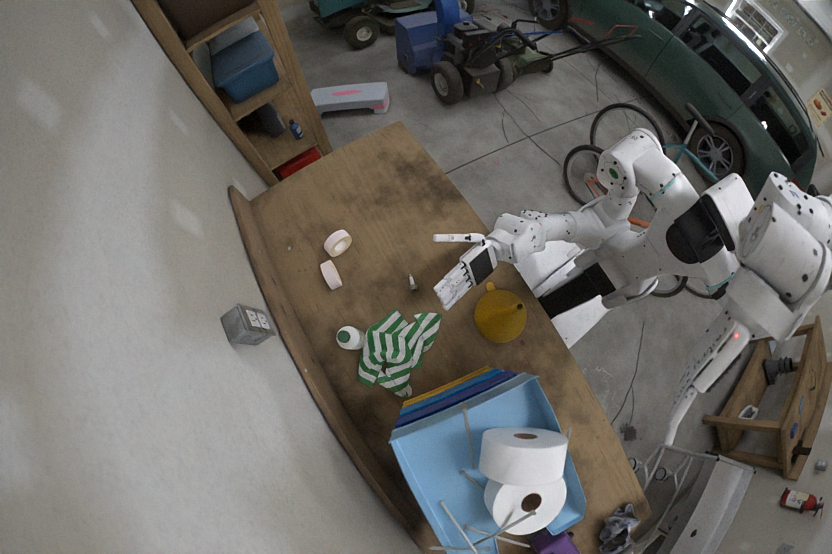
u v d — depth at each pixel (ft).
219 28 1.901
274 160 4.591
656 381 5.185
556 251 4.596
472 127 6.737
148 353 0.772
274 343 2.030
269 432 1.294
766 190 0.507
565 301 3.495
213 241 1.812
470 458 1.413
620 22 5.616
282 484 1.090
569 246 4.622
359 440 2.196
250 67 2.794
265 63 2.921
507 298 2.458
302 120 4.830
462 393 1.766
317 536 1.002
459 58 5.701
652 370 5.253
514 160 6.490
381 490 1.882
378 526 1.568
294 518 0.974
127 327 0.710
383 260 2.742
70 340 0.415
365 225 2.830
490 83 6.306
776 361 3.890
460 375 2.489
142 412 0.604
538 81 7.365
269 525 0.808
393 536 1.619
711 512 2.344
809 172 2.615
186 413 0.817
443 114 6.846
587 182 5.468
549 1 7.274
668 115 7.444
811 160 2.394
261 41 2.952
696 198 1.312
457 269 2.003
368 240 2.791
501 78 6.398
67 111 0.442
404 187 2.938
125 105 0.960
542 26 8.541
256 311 1.651
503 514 1.143
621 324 5.527
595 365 5.321
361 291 2.668
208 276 1.538
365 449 2.178
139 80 1.141
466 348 2.548
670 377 5.192
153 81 1.379
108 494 0.298
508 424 1.459
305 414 1.822
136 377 0.654
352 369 2.495
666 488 4.449
